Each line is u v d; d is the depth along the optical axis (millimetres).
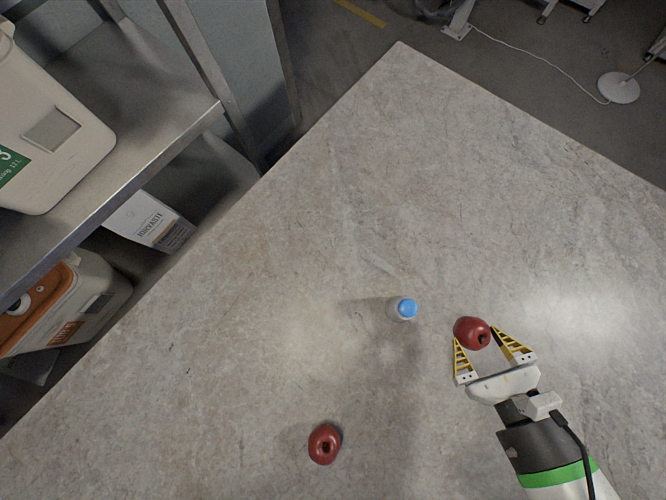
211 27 953
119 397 613
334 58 1868
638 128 1630
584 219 686
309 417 588
